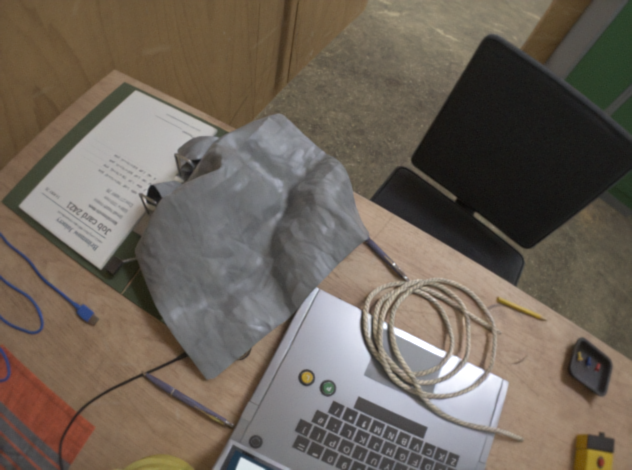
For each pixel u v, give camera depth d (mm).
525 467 435
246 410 413
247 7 1034
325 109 1689
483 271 568
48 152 544
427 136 903
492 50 652
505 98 696
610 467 417
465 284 552
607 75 1276
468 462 415
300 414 420
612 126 589
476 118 772
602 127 600
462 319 526
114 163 545
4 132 534
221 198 461
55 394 394
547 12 1561
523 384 491
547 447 451
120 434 391
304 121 1635
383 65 1919
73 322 440
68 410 389
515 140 748
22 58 491
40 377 400
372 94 1790
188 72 970
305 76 1777
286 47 1471
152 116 597
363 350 467
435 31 2201
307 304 484
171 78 916
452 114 809
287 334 462
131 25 678
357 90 1786
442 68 2007
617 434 469
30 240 477
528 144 733
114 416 399
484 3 2594
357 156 1588
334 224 499
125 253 491
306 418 419
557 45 1645
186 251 448
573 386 499
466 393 457
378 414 431
